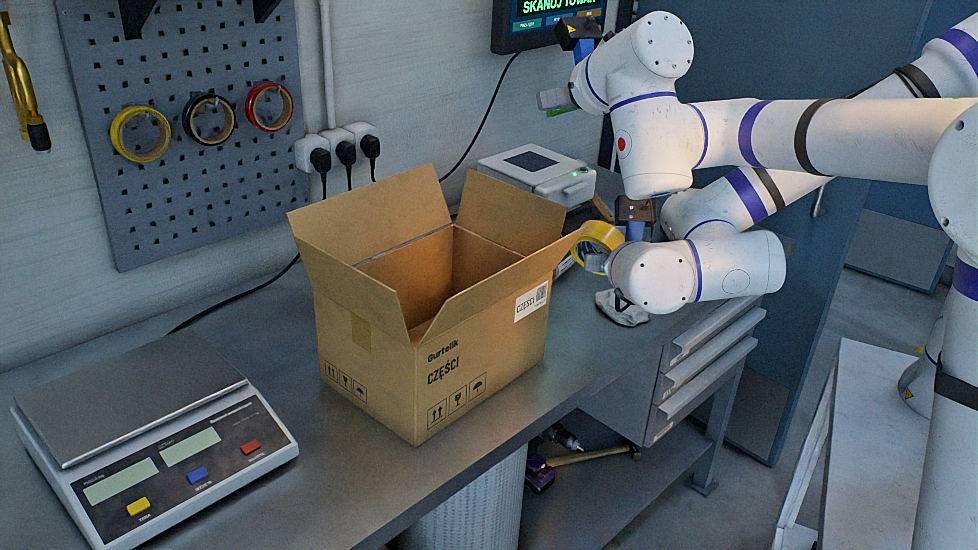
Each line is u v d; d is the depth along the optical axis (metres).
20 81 1.084
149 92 1.303
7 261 1.261
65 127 1.245
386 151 1.777
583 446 2.209
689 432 2.286
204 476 1.065
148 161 1.302
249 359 1.380
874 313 3.342
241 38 1.386
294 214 1.225
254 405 1.172
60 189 1.278
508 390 1.340
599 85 1.125
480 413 1.282
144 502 1.015
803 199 2.075
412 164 1.856
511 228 1.375
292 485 1.121
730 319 1.885
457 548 1.658
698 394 1.932
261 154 1.512
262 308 1.528
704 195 1.256
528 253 1.357
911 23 1.747
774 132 1.004
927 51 1.186
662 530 2.217
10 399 1.255
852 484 1.373
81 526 0.990
